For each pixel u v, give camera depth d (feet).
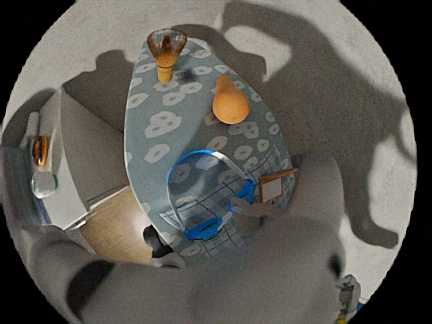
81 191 0.616
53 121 0.403
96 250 2.357
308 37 0.276
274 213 0.245
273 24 0.392
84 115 0.965
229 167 0.749
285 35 0.409
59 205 0.453
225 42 0.924
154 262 0.943
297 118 0.837
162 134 0.621
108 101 1.336
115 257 2.624
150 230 1.166
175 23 0.642
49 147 0.405
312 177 0.177
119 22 0.297
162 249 1.080
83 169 0.776
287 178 0.936
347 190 0.544
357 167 0.416
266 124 0.859
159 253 1.066
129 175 0.566
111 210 2.753
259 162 0.826
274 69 0.742
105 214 2.667
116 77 1.013
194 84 0.673
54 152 0.443
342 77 0.271
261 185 0.795
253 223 0.275
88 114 1.083
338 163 0.599
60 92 0.387
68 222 0.483
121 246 2.767
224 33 0.823
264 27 0.474
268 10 0.290
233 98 0.517
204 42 1.145
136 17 0.348
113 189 1.280
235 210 0.338
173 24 0.648
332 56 0.235
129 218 2.947
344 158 0.529
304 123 0.794
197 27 0.806
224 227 0.742
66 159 0.517
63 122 0.499
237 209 0.341
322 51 0.275
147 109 0.588
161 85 0.606
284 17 0.266
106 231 2.625
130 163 0.566
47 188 0.310
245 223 0.303
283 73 0.696
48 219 0.341
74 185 0.551
